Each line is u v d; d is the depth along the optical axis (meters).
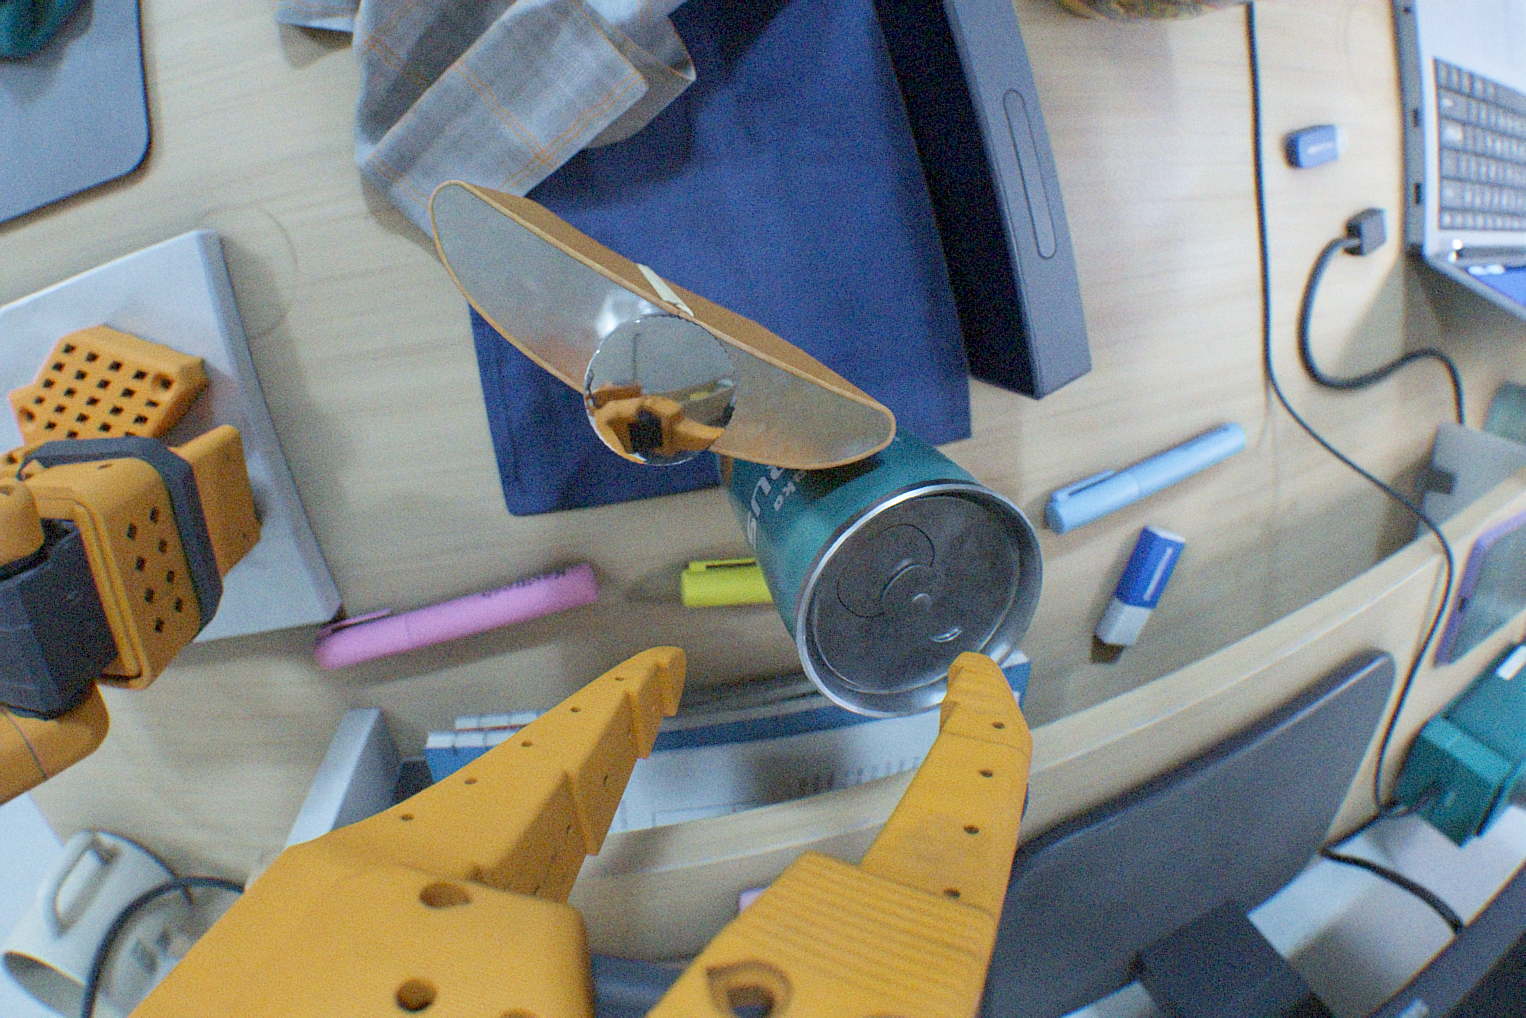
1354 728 0.201
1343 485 0.322
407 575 0.247
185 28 0.195
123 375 0.185
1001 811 0.063
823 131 0.237
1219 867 0.202
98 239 0.204
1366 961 0.192
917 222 0.248
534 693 0.264
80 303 0.193
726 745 0.246
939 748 0.076
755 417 0.124
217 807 0.255
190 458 0.156
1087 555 0.293
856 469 0.136
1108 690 0.316
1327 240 0.285
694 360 0.098
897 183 0.244
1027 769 0.071
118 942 0.197
